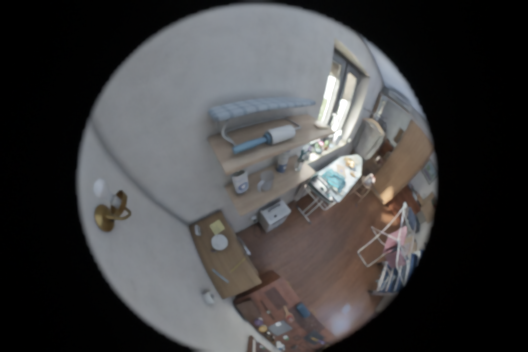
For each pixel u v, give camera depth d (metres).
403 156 0.968
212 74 0.245
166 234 0.426
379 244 1.212
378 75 0.500
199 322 0.169
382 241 1.227
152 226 0.346
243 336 0.227
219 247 0.658
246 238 1.544
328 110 0.915
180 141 0.361
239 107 0.301
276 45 0.222
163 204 0.508
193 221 0.792
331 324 0.507
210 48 0.166
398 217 1.327
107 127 0.119
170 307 0.139
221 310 0.353
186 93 0.251
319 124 0.497
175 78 0.192
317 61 0.318
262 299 0.565
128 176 0.283
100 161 0.122
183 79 0.209
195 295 0.305
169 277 0.257
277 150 0.362
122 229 0.168
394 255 0.449
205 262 0.620
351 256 1.233
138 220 0.270
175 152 0.378
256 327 0.386
